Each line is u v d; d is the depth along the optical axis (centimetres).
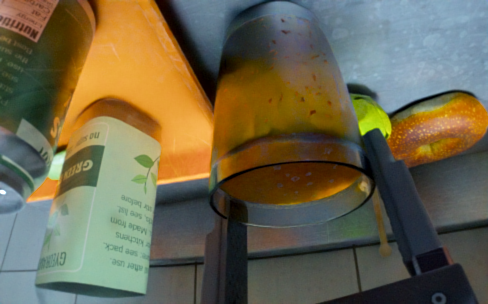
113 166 22.3
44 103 12.6
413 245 10.9
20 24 12.4
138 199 23.0
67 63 14.4
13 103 11.2
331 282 35.6
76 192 20.6
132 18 18.9
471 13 18.7
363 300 9.6
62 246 18.8
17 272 51.2
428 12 18.8
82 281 17.8
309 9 19.0
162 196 42.6
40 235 53.5
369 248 36.0
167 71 23.0
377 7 18.7
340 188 17.2
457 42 20.8
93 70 22.6
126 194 22.3
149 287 42.4
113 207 21.1
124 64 22.2
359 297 9.7
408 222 11.5
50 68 13.2
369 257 35.5
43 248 20.6
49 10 13.7
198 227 41.2
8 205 13.5
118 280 19.5
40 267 19.8
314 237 35.9
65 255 18.4
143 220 22.8
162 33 16.8
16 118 11.2
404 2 18.3
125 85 24.1
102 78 23.3
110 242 20.0
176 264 42.8
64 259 18.3
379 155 14.3
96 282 18.3
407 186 12.5
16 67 11.7
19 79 11.6
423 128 25.4
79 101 25.4
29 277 49.8
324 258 37.2
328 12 19.1
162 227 42.8
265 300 37.0
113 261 19.7
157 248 41.5
